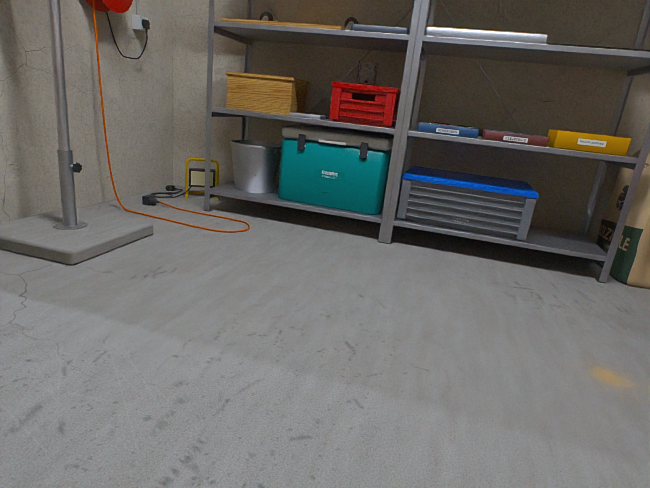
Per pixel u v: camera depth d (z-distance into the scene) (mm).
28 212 1920
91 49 2088
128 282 1439
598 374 1202
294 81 2232
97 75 2150
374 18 2327
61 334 1111
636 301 1770
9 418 826
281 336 1216
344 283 1626
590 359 1277
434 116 2378
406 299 1547
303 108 2452
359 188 2184
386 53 2358
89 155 2193
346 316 1373
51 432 804
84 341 1092
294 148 2219
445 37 1858
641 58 1719
